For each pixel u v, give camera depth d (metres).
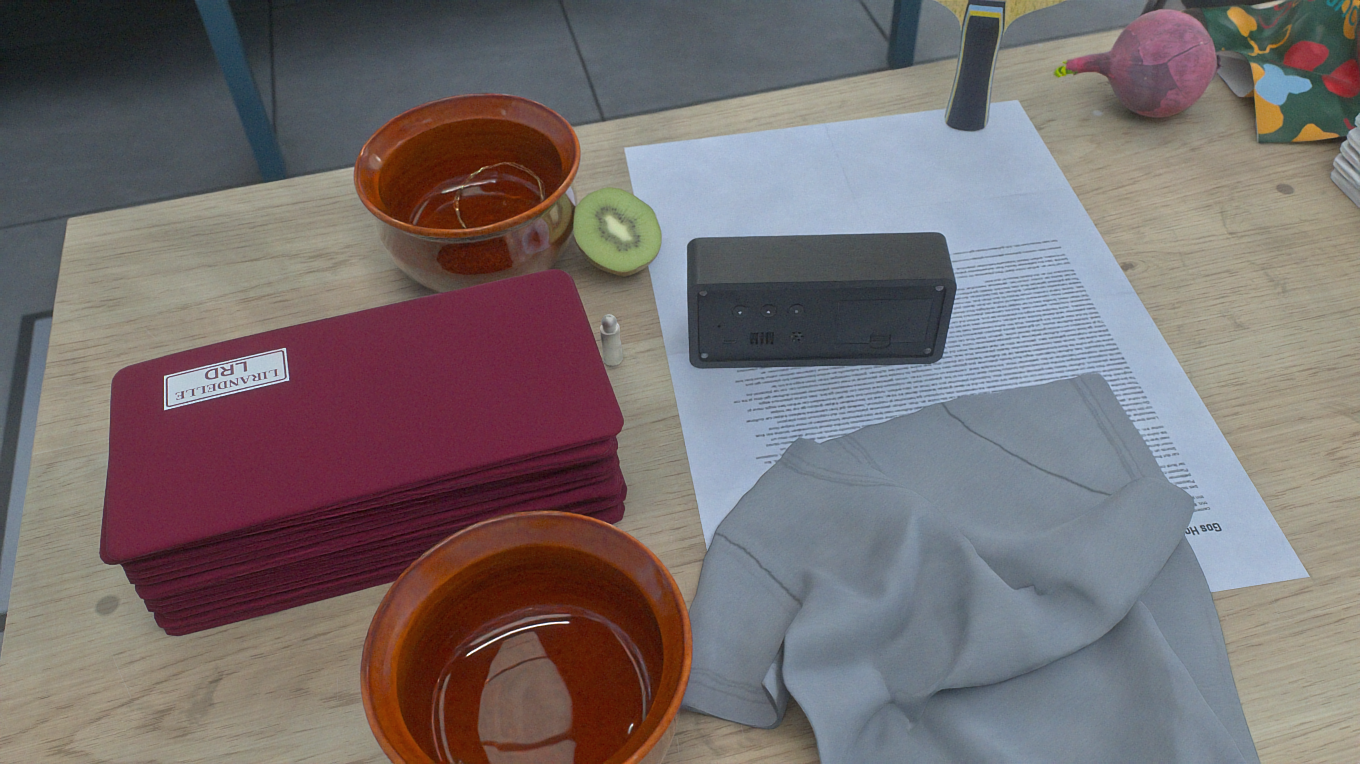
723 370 0.688
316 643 0.575
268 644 0.576
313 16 2.426
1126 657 0.547
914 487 0.623
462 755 0.522
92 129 2.181
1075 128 0.835
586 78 2.238
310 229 0.789
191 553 0.539
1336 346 0.685
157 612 0.566
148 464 0.556
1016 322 0.707
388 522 0.565
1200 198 0.779
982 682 0.527
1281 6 0.924
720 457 0.645
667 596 0.502
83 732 0.548
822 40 2.299
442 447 0.557
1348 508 0.608
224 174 2.074
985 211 0.777
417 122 0.747
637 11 2.395
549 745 0.526
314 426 0.568
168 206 0.811
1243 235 0.752
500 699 0.542
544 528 0.530
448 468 0.549
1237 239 0.750
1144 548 0.567
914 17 2.139
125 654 0.575
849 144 0.831
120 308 0.743
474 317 0.616
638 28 2.352
